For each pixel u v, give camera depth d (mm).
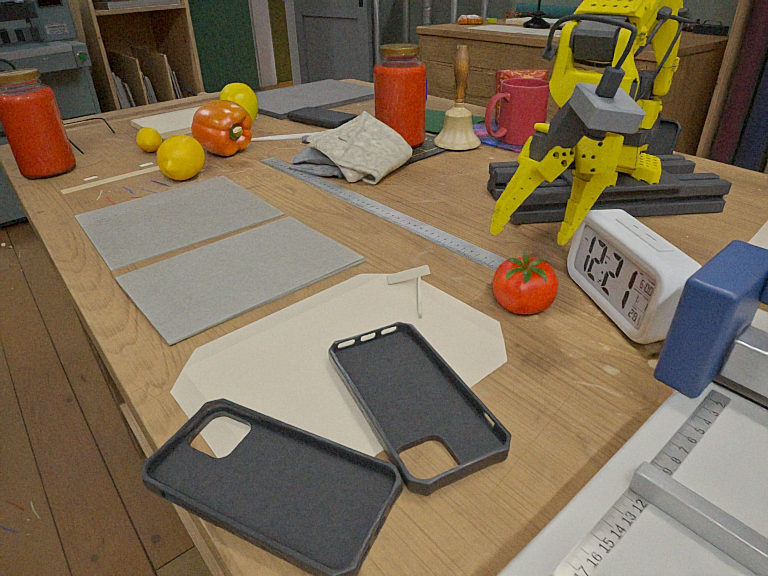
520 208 610
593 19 310
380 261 546
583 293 486
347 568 253
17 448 1439
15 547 1179
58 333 1911
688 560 215
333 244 571
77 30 3038
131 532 1217
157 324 449
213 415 356
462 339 430
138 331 449
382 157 739
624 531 228
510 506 296
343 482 306
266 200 696
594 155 392
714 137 2182
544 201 601
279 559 272
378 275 521
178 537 1207
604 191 590
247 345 429
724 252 295
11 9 2437
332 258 544
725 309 261
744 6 1844
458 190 712
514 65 2192
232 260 545
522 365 401
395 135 770
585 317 453
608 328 439
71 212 680
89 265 553
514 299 437
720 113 2115
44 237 617
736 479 249
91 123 1520
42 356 1795
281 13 5743
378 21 3284
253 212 657
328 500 296
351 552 269
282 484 306
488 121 842
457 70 811
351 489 302
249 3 5367
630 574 211
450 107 1128
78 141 980
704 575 209
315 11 3934
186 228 621
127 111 1602
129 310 477
